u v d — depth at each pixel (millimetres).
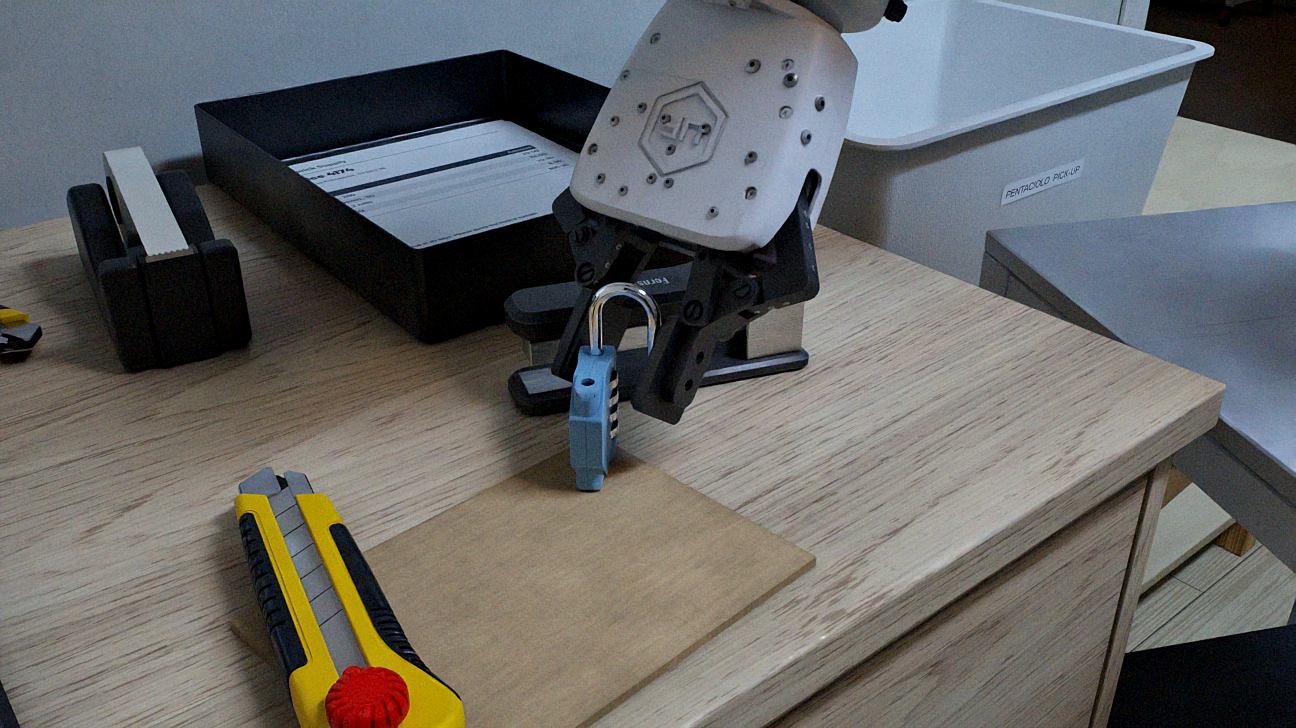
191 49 839
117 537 480
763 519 490
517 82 946
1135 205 1145
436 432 549
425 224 757
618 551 465
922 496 504
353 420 559
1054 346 623
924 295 677
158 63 828
